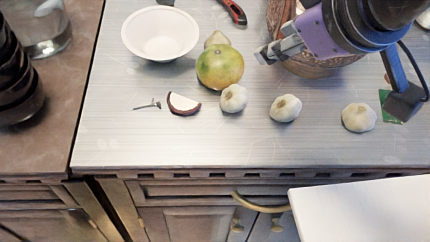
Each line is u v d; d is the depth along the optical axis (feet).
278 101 1.730
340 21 0.800
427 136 1.743
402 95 0.913
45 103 2.015
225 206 2.396
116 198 2.215
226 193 2.194
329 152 1.672
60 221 2.790
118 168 1.620
